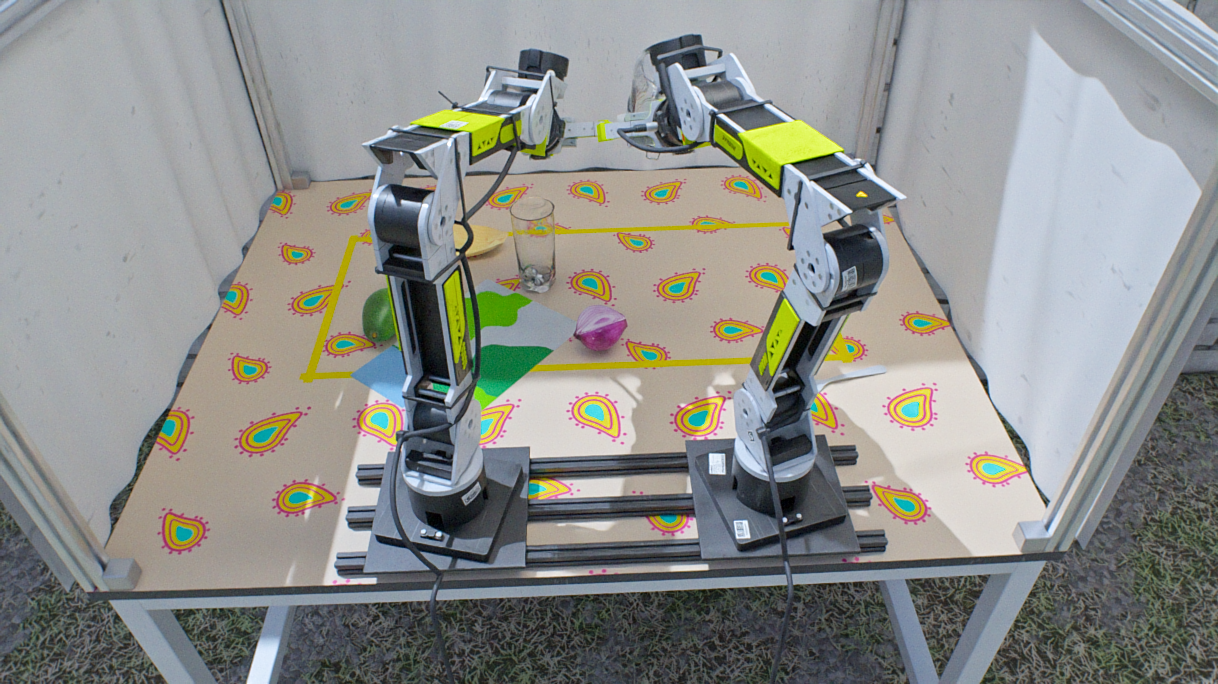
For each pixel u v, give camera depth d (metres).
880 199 0.716
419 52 1.560
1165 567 1.815
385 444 1.167
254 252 1.521
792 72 1.618
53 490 0.900
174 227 1.266
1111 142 0.923
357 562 0.998
